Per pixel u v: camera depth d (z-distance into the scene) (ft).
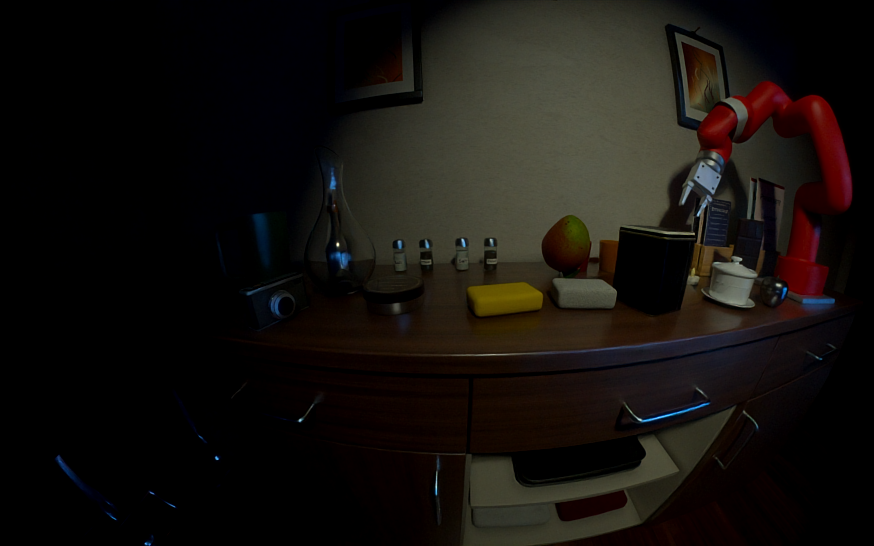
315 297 1.529
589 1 1.394
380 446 1.126
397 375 0.964
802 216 0.805
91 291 1.637
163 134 2.105
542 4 1.485
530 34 1.617
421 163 2.098
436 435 1.059
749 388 0.868
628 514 1.672
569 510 1.839
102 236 1.775
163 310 2.617
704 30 1.205
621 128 1.796
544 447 1.045
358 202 2.249
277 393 1.087
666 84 1.558
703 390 0.888
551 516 1.910
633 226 1.073
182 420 2.829
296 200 2.285
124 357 1.801
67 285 1.306
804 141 1.232
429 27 1.678
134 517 1.278
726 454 1.075
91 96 1.155
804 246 0.818
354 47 1.737
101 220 1.736
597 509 1.769
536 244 2.225
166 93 1.915
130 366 1.676
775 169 1.516
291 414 1.127
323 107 1.984
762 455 1.115
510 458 1.886
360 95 1.890
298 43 1.763
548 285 1.564
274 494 1.575
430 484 1.211
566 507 1.875
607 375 0.891
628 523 1.578
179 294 2.578
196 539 1.458
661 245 0.910
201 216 2.426
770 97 0.704
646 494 1.625
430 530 1.464
